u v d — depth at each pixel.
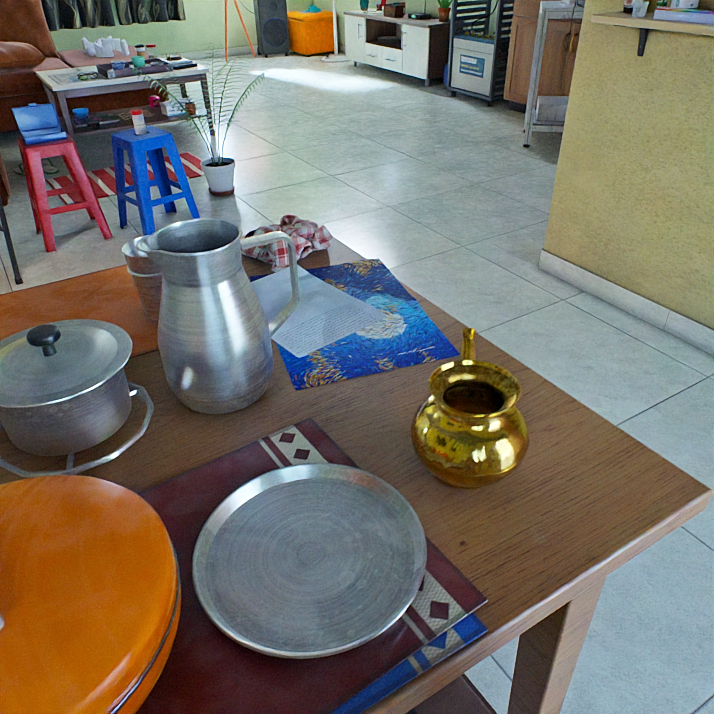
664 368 2.010
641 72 1.976
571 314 2.301
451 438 0.535
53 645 0.345
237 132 4.497
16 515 0.421
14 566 0.385
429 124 4.564
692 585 1.355
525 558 0.516
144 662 0.364
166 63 4.151
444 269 2.628
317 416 0.672
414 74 5.664
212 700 0.422
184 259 0.580
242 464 0.607
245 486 0.564
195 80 4.204
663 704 1.153
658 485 0.580
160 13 6.544
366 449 0.628
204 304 0.606
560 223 2.450
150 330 0.821
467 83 5.085
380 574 0.496
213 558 0.512
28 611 0.360
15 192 3.527
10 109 4.319
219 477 0.593
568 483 0.584
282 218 1.056
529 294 2.433
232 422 0.667
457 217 3.095
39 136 2.700
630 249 2.214
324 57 6.933
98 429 0.597
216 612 0.470
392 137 4.305
